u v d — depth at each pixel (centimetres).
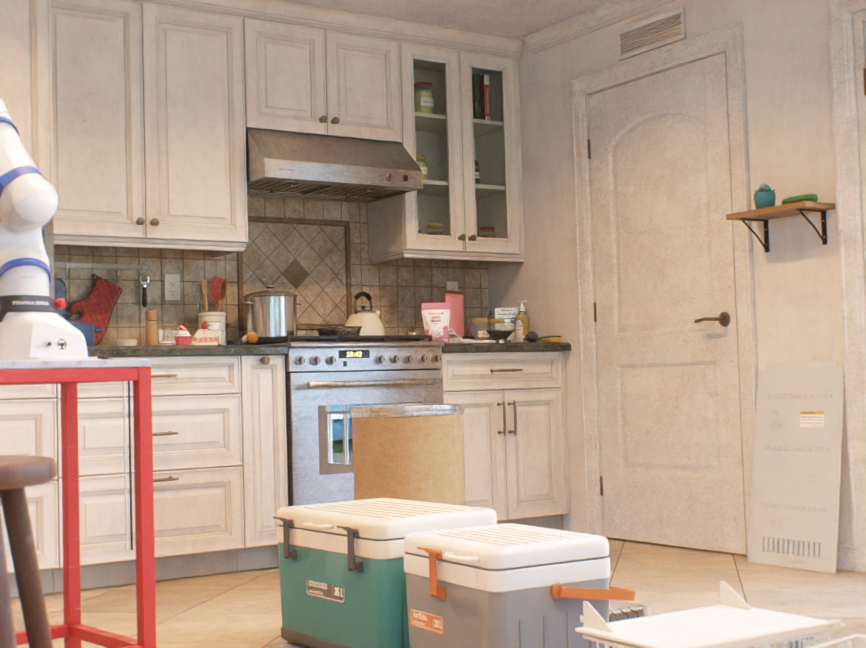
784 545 472.2
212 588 460.6
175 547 479.9
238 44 538.5
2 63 453.9
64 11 497.3
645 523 549.1
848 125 458.5
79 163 496.2
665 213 539.7
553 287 603.0
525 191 621.6
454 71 601.7
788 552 481.4
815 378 471.3
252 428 500.4
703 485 520.3
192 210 521.8
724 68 511.5
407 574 304.6
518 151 622.9
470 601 280.0
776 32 489.1
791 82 482.9
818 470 464.1
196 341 497.1
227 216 531.2
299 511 347.6
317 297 590.9
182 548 481.5
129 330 538.8
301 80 554.3
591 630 242.1
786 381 482.7
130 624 393.6
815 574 451.7
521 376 578.8
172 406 482.4
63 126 493.5
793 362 481.1
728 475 508.8
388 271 613.7
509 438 572.1
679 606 396.6
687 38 529.2
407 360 536.9
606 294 570.9
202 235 523.9
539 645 277.1
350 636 324.8
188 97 523.8
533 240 616.1
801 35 478.9
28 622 174.8
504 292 635.7
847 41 459.3
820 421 466.5
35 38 461.2
